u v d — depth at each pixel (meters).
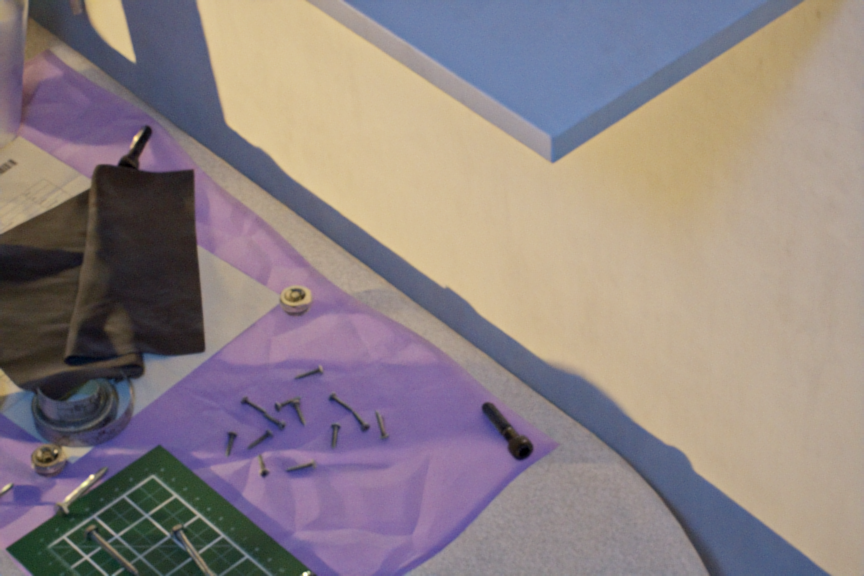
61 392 1.738
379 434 1.718
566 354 1.739
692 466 1.685
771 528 1.647
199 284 1.835
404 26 1.234
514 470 1.686
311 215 1.937
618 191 1.581
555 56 1.210
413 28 1.232
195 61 1.956
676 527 1.644
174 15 1.943
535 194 1.661
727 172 1.478
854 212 1.403
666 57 1.204
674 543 1.632
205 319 1.810
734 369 1.583
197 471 1.703
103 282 1.827
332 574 1.630
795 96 1.391
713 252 1.533
